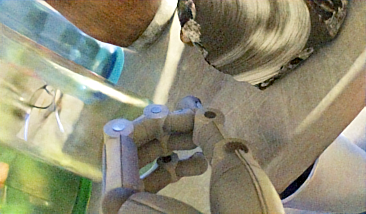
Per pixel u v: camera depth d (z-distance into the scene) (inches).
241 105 10.06
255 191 4.85
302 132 7.84
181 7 9.01
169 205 4.99
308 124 7.79
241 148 6.33
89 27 16.47
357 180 21.83
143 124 7.50
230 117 10.18
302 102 8.22
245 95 10.14
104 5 15.69
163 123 7.75
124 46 17.59
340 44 8.09
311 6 7.70
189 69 13.53
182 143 8.10
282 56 8.64
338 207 22.23
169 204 5.01
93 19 16.04
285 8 7.82
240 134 9.45
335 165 20.12
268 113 8.99
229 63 9.00
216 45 8.71
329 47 8.36
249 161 5.79
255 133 9.00
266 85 9.34
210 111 7.88
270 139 8.45
